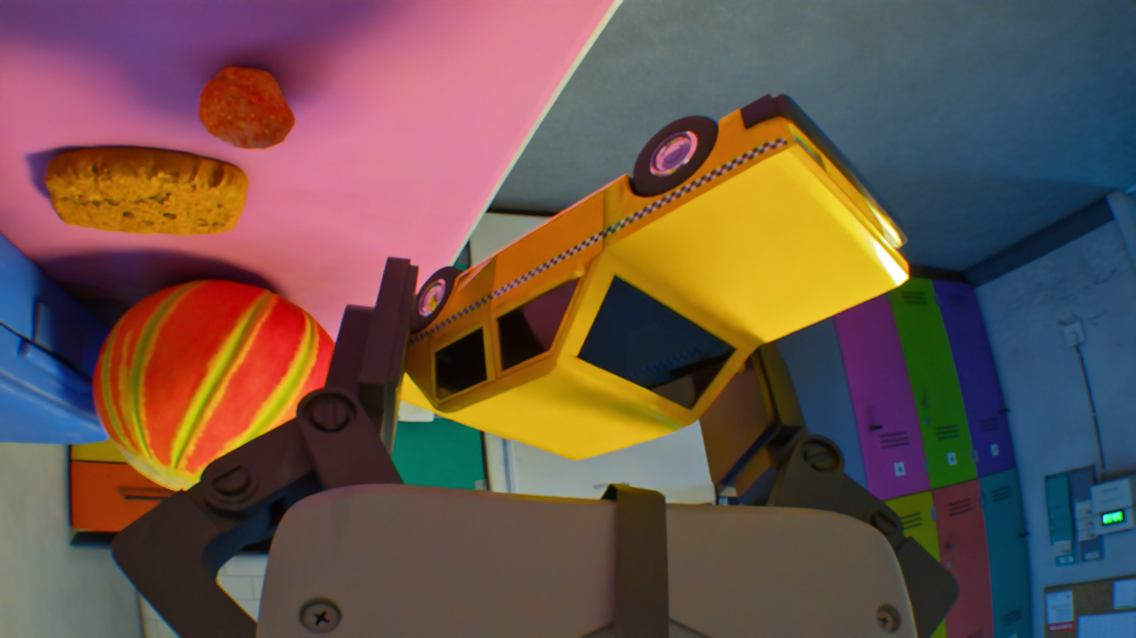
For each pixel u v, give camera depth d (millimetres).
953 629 1840
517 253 142
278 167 217
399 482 107
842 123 1437
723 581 90
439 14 157
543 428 147
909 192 1804
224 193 206
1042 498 2090
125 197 194
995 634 1903
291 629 73
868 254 118
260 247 274
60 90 150
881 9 1040
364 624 76
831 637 86
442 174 237
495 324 138
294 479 108
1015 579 2028
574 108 1335
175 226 219
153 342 245
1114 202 1804
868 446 1961
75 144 177
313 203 245
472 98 195
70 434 294
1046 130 1440
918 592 118
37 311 239
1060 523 1965
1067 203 1906
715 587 89
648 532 93
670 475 1575
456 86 188
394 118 200
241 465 107
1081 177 1708
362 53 168
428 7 154
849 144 1532
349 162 221
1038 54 1123
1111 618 1637
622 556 88
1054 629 1876
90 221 205
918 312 2277
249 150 204
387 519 87
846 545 99
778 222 112
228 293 270
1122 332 1807
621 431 147
